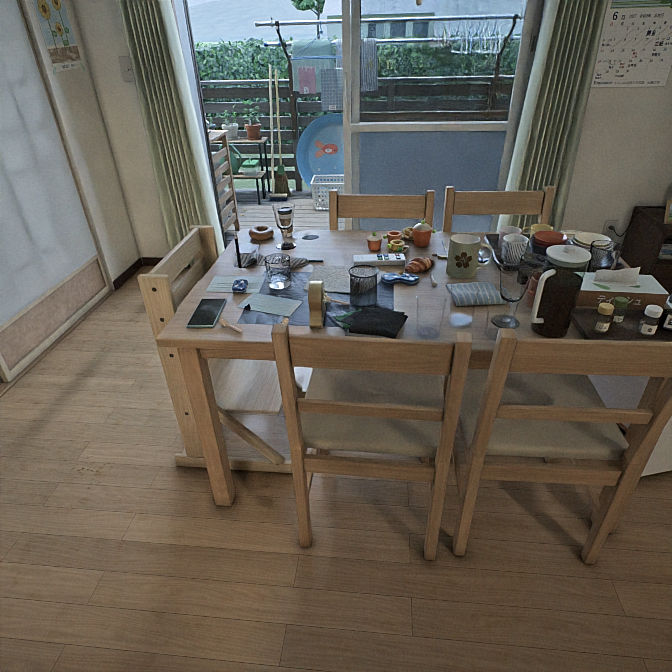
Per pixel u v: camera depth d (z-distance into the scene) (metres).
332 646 1.307
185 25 2.797
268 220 4.338
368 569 1.493
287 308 1.393
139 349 2.581
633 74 2.587
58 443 1.992
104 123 3.011
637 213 2.911
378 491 1.746
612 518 1.365
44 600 1.433
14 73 2.312
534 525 1.612
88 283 2.968
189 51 2.865
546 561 1.502
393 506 1.689
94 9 2.678
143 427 2.062
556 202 2.936
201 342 1.268
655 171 2.843
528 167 2.810
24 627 1.368
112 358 2.514
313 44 4.181
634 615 1.358
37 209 2.495
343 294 1.466
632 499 1.691
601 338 1.218
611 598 1.400
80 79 2.764
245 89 4.697
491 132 2.859
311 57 4.164
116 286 3.195
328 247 1.794
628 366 1.044
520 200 1.980
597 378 1.860
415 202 1.961
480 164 2.964
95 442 1.992
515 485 1.755
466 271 1.529
